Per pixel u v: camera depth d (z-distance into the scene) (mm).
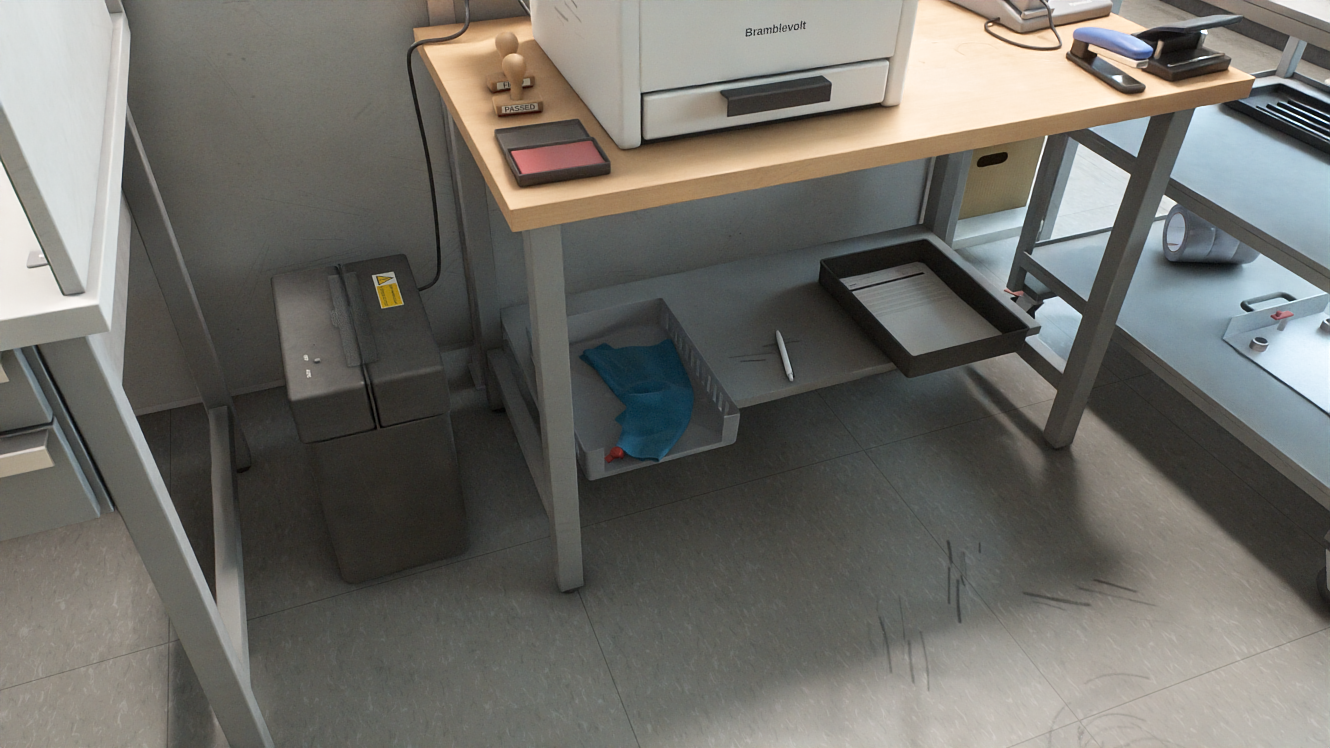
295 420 1383
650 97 1176
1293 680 1502
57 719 1424
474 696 1455
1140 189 1547
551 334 1277
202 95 1498
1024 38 1523
